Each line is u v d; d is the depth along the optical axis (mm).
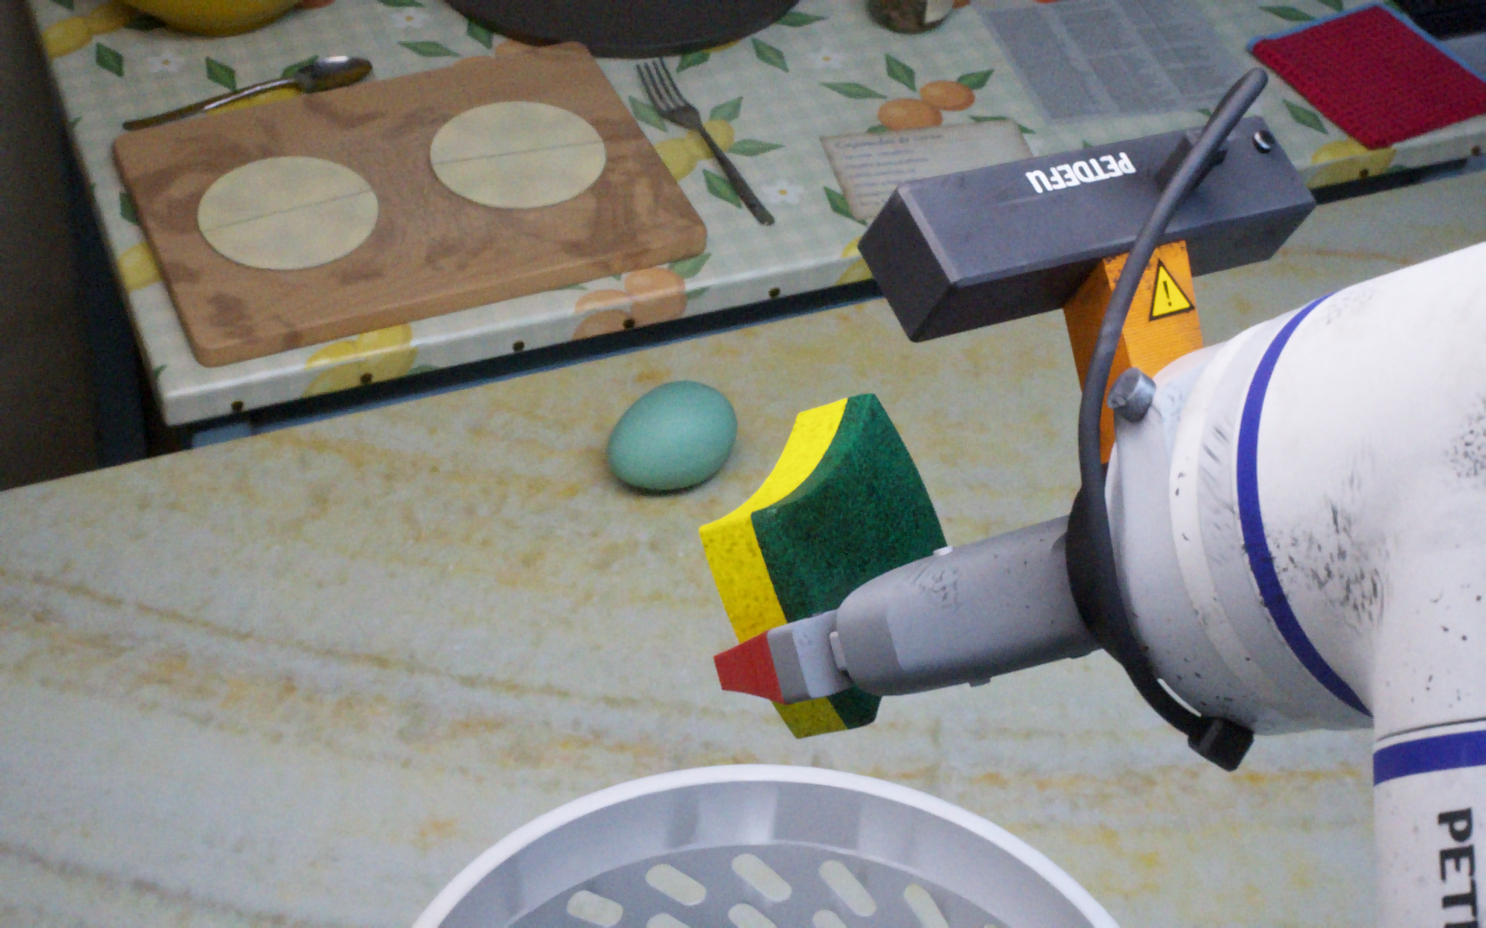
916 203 645
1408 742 541
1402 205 1841
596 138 1946
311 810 1404
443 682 1475
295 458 1599
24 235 2387
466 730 1451
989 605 675
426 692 1469
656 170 1927
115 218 1887
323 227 1856
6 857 1369
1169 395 621
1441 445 541
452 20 2087
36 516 1552
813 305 1959
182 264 1824
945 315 649
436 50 2056
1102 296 668
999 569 675
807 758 1449
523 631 1506
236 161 1912
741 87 2039
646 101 2019
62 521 1550
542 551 1553
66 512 1556
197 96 1998
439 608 1516
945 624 677
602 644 1502
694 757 1445
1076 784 1444
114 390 2427
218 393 1768
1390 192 1851
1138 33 2123
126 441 2470
